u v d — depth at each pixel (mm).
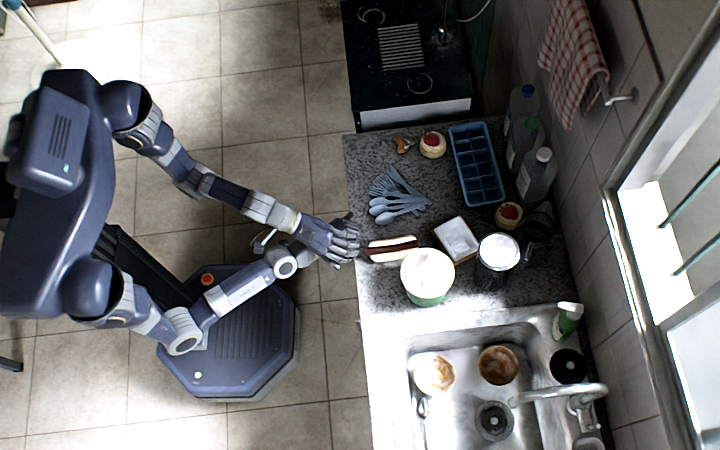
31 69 3229
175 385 2564
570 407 1612
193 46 3213
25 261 1200
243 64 3149
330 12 3235
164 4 3332
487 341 1854
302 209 2824
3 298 1174
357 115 1947
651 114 1179
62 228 1221
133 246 1784
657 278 1352
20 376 2622
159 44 3233
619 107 1290
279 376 2459
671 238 1406
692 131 1256
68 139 1133
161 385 2568
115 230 1690
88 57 3174
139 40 3252
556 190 1820
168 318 1550
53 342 2668
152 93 3120
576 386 1319
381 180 1892
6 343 2681
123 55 3222
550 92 1497
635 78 1197
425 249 1677
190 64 3172
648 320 1341
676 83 1091
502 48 2290
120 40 3261
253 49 3180
